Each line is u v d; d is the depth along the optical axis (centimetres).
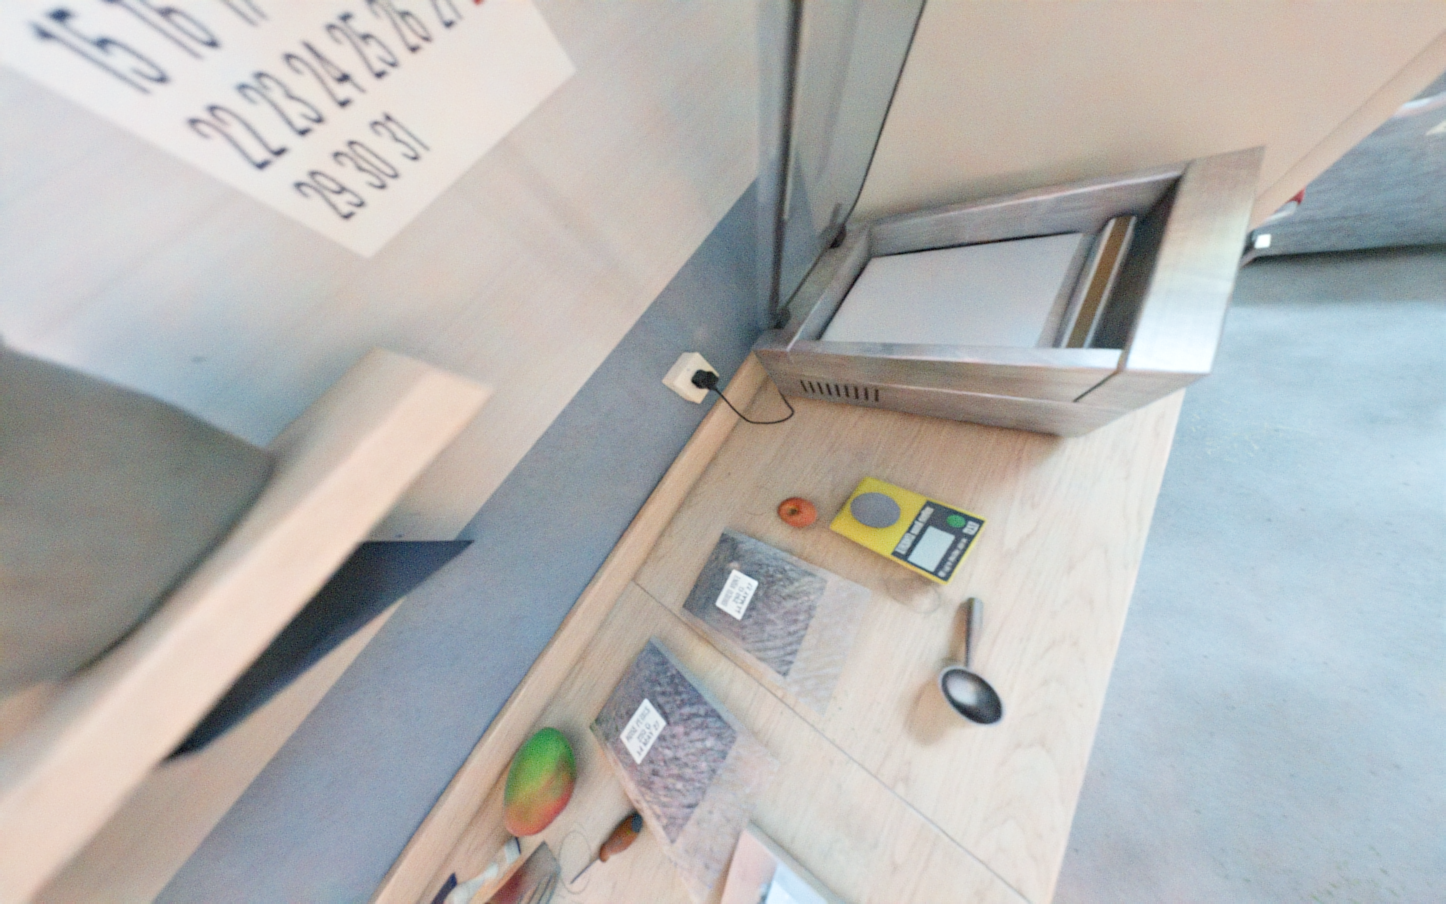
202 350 18.0
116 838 22.4
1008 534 37.5
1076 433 36.9
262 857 30.0
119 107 14.2
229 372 18.9
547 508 40.0
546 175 27.1
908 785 31.1
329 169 18.9
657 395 47.6
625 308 37.9
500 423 31.8
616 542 53.2
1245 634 72.4
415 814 42.1
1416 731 59.3
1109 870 65.5
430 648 35.0
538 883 36.5
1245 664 70.5
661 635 49.8
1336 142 32.8
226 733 11.9
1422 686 61.1
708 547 53.9
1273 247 99.2
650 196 35.0
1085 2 29.5
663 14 29.4
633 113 30.6
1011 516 38.2
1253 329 98.8
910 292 46.6
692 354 46.8
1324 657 66.9
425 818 42.9
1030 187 44.4
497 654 42.6
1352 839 57.1
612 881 37.3
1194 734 69.0
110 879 22.9
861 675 36.9
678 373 45.6
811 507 45.4
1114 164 39.1
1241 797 63.3
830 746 35.0
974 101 38.3
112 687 8.5
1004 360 29.8
